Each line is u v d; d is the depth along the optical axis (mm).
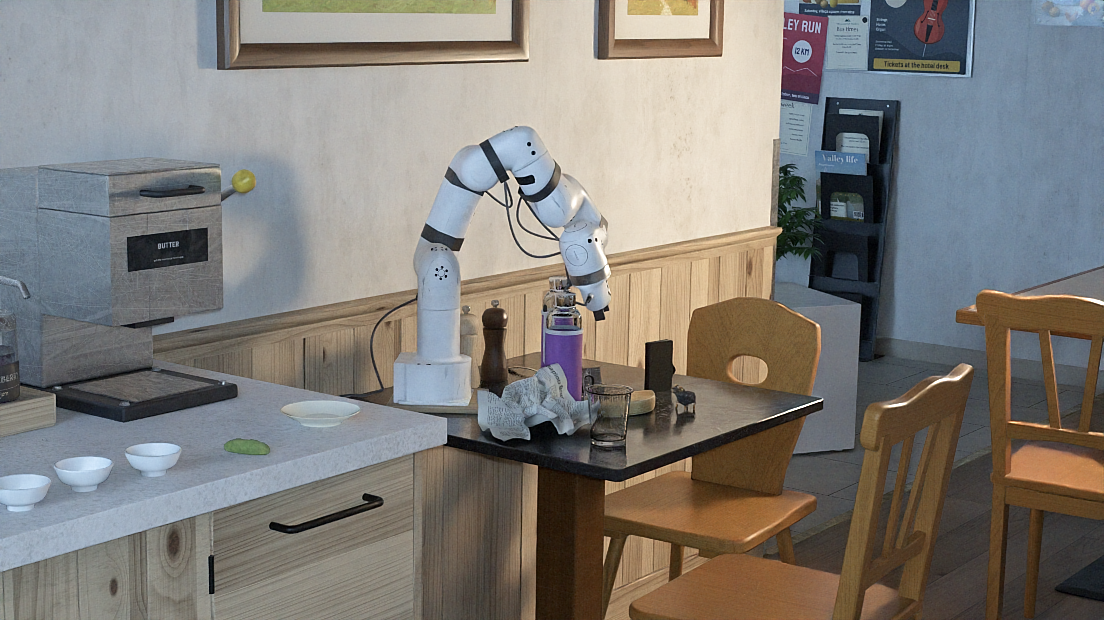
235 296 3164
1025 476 3981
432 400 3246
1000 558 4002
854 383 5960
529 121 3791
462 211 3348
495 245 3747
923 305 7542
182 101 3012
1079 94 6965
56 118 2808
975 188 7332
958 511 5313
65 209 2503
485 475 3787
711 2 4293
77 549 2034
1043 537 5065
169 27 2971
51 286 2544
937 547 4954
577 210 3292
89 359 2648
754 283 4613
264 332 3196
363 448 2408
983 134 7280
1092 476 3991
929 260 7499
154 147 2975
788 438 3783
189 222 2564
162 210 2522
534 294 3851
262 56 3113
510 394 3162
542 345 3414
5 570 1956
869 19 7511
